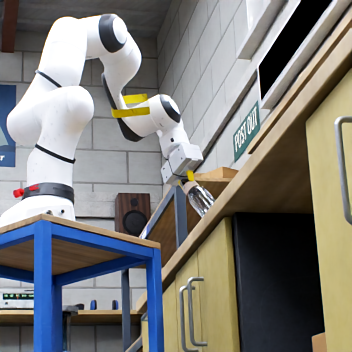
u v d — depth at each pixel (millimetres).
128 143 6173
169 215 3818
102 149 6124
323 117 1472
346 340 1358
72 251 2265
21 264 2359
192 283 2314
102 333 5725
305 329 1971
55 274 2472
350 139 1364
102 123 6182
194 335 2279
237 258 2001
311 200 1974
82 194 5960
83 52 2463
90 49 2555
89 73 6282
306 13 3360
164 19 6219
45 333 1940
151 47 6441
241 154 4321
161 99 2856
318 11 3242
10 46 6130
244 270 1987
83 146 6102
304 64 3513
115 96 2796
